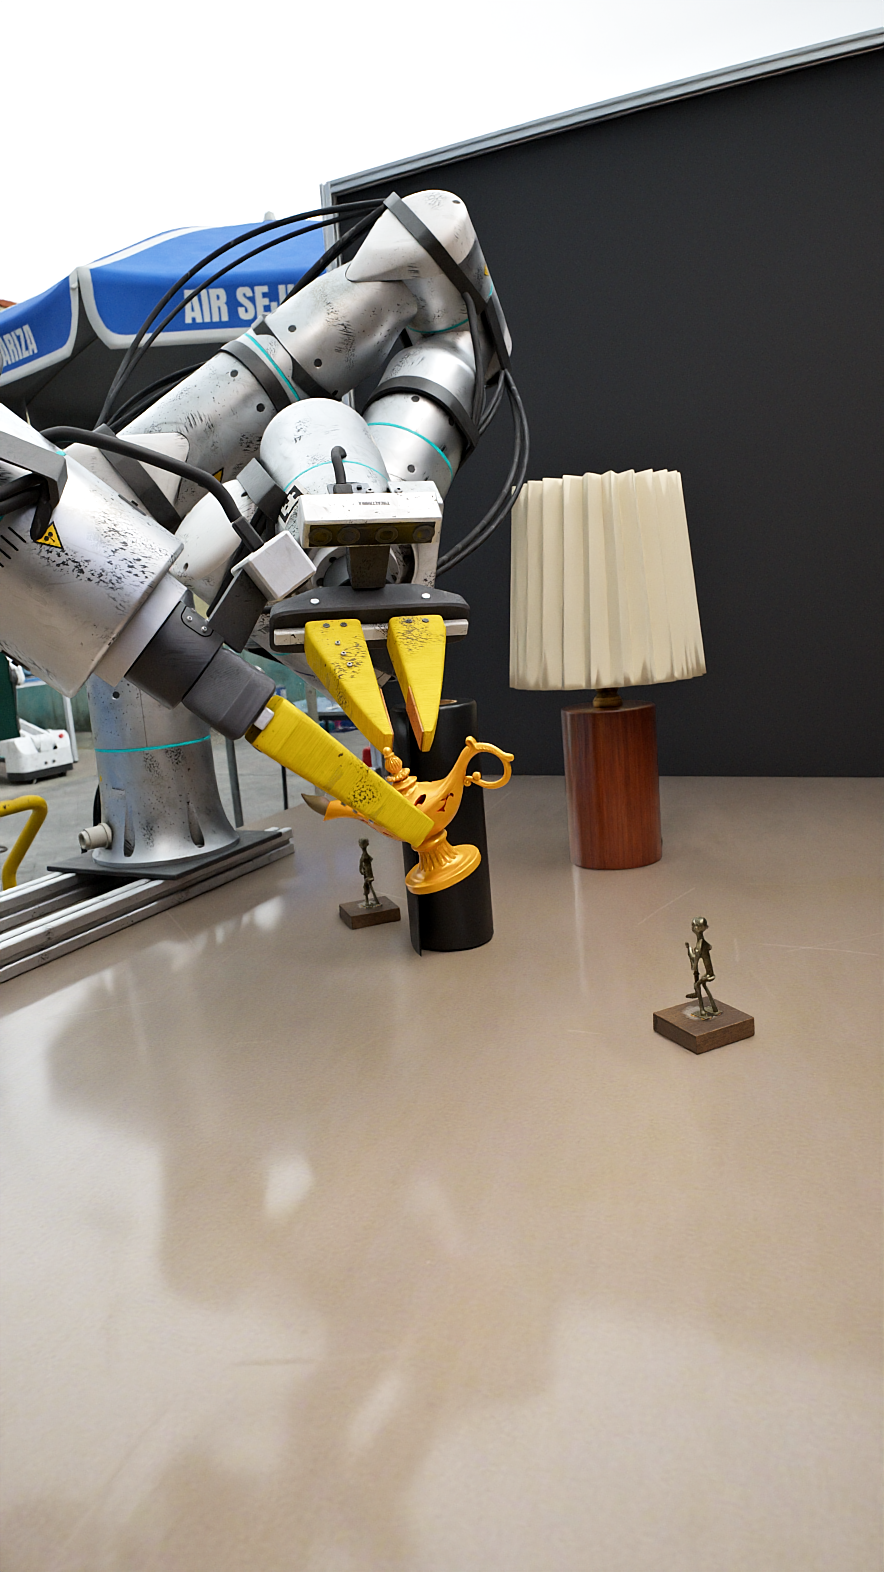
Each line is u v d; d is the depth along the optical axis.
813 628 1.361
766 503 1.356
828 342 1.282
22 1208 0.500
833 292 1.268
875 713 1.346
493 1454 0.332
